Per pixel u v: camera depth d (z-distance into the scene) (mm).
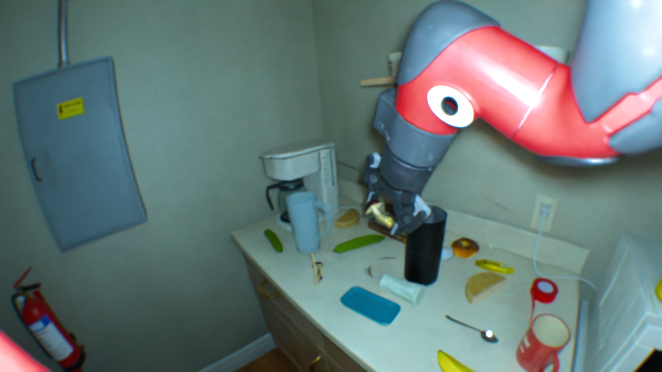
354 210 1024
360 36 900
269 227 1004
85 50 489
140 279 781
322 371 725
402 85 229
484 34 148
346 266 722
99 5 466
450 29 158
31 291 445
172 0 639
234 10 811
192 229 914
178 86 760
